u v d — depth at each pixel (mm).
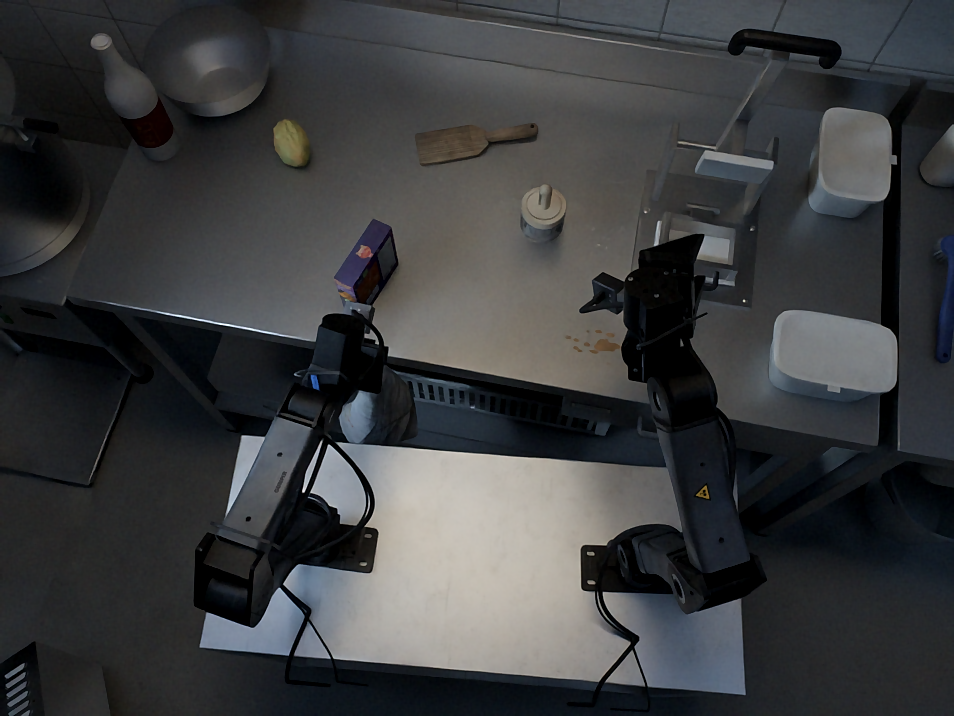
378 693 2079
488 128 1634
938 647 2112
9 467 2256
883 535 2219
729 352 1449
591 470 1455
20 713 1776
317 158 1610
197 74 1679
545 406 1942
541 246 1532
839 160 1496
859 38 1514
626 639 1348
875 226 1543
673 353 963
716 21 1543
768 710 2058
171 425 2351
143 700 2077
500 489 1443
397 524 1421
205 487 2282
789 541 2215
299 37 1725
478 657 1339
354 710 2065
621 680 1324
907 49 1516
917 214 1552
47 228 1854
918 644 2115
